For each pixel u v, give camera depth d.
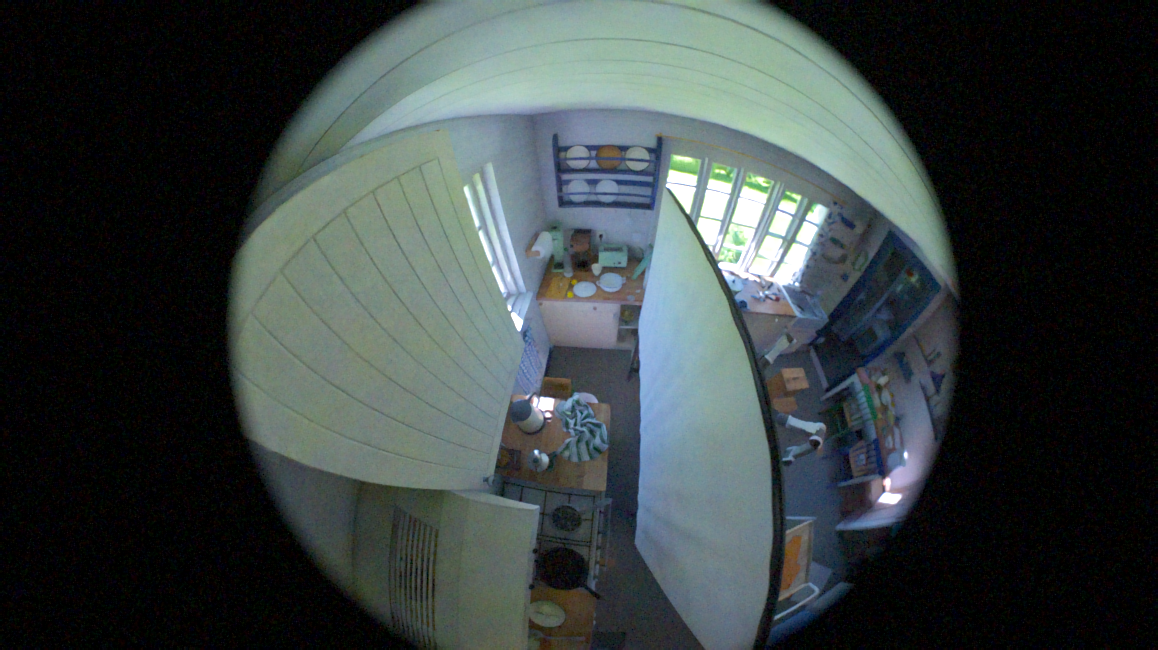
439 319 0.318
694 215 1.678
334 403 0.117
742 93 0.211
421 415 0.264
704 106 0.477
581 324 2.024
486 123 0.675
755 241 1.751
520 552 0.275
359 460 0.132
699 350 0.451
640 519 0.697
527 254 1.471
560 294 1.766
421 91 0.141
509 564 0.248
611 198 1.617
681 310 0.589
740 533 0.169
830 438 1.364
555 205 1.737
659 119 1.080
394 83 0.077
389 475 0.172
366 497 0.235
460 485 0.331
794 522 0.998
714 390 0.361
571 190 1.597
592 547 0.736
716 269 0.399
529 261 1.563
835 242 1.325
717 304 0.377
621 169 1.433
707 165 1.290
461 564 0.204
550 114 1.103
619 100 0.641
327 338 0.116
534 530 0.336
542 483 0.930
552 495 0.917
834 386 1.693
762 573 0.093
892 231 0.692
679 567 0.270
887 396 0.890
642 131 1.176
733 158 1.159
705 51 0.102
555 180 1.550
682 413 0.512
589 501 0.899
